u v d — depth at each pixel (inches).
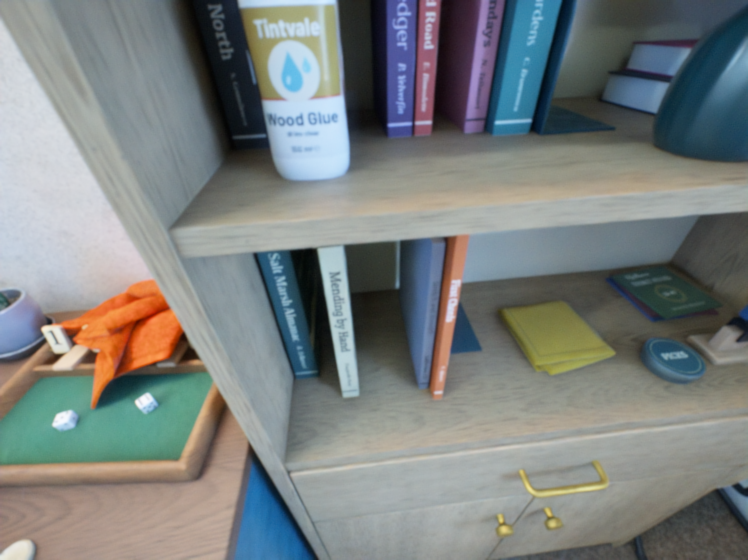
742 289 21.01
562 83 16.90
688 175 8.59
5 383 18.26
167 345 16.49
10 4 4.66
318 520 19.76
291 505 17.78
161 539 12.40
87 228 20.25
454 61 12.83
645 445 17.67
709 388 17.19
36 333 19.78
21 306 18.84
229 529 12.58
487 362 18.97
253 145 11.63
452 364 18.94
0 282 21.97
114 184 6.35
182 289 8.07
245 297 11.87
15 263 21.22
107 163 6.10
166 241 7.22
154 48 7.37
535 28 10.13
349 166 10.03
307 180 9.24
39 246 20.66
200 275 8.58
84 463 13.48
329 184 8.95
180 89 8.41
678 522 36.29
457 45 12.36
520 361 18.94
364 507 19.17
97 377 16.27
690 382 17.33
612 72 15.28
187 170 8.39
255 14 6.94
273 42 7.21
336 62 7.75
